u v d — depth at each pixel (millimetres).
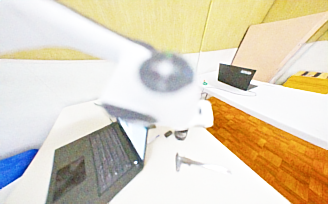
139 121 136
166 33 861
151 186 341
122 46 173
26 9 134
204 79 1235
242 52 1717
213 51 1381
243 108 763
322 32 1658
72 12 150
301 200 900
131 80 105
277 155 1169
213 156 428
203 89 1044
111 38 167
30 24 142
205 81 1177
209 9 996
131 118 134
